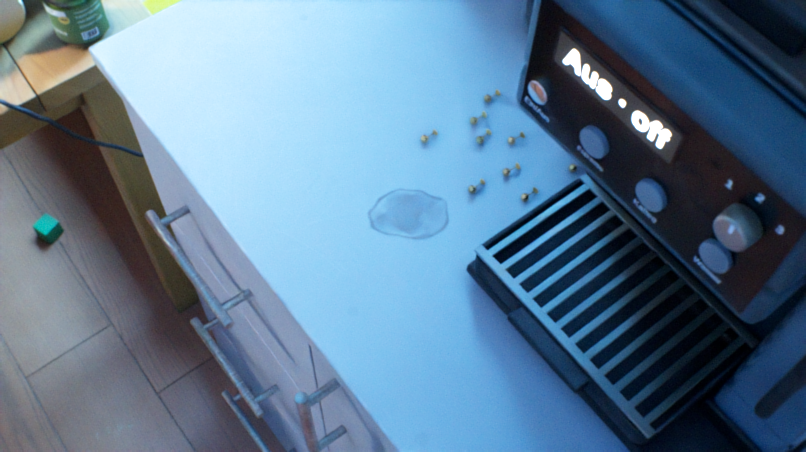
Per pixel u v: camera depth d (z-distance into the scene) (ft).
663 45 1.449
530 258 2.409
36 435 5.197
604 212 2.472
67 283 5.733
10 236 5.909
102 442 5.187
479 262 2.324
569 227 2.462
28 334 5.537
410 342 2.359
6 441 5.171
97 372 5.417
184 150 2.672
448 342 2.361
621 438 2.177
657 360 2.259
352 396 2.313
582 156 1.746
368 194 2.601
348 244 2.512
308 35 2.924
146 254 5.858
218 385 5.392
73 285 5.726
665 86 1.438
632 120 1.543
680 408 2.118
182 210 3.150
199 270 3.835
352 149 2.684
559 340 2.193
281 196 2.591
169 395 5.351
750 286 1.522
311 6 2.994
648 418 2.092
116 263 5.818
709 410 2.157
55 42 3.551
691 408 2.206
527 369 2.325
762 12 1.410
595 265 2.401
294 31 2.933
